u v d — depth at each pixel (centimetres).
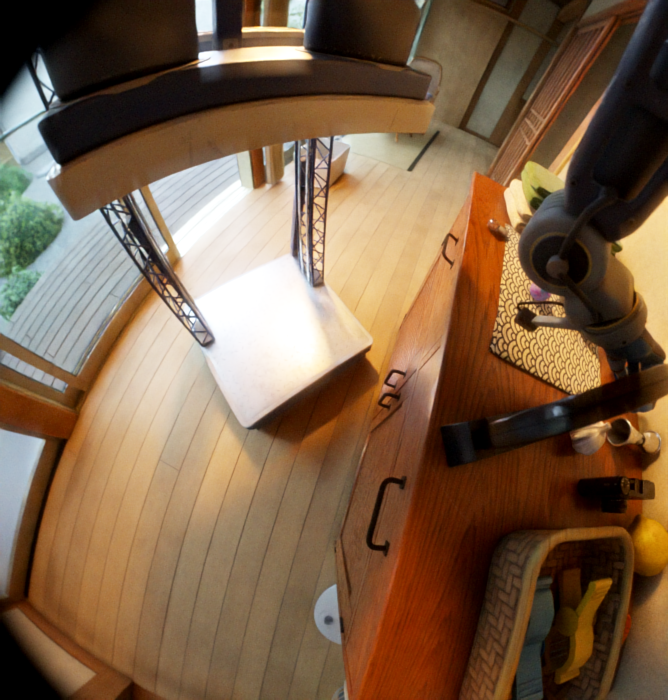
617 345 18.2
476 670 13.8
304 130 19.7
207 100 12.0
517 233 47.0
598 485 24.5
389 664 14.3
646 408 20.4
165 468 71.1
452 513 22.3
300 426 96.4
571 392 33.1
